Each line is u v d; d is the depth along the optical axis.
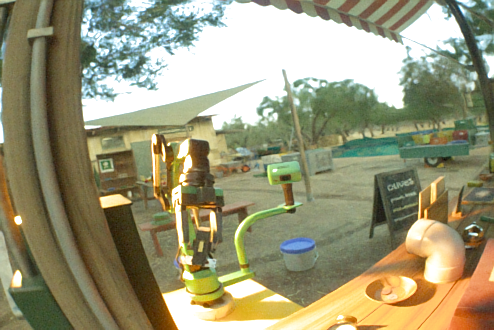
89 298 0.211
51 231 0.216
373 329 0.383
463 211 0.836
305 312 0.506
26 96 0.208
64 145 0.229
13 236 0.216
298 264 2.297
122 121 6.348
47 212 0.216
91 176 0.243
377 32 1.875
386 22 1.896
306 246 2.372
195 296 0.684
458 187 3.686
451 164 5.665
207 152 0.498
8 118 0.198
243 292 0.831
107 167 7.674
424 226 0.542
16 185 0.201
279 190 6.606
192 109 6.444
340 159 11.419
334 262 2.342
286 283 2.109
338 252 2.550
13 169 0.200
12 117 0.201
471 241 0.578
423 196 0.650
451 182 4.103
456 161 5.894
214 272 0.724
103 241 0.242
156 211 6.044
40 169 0.204
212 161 11.760
